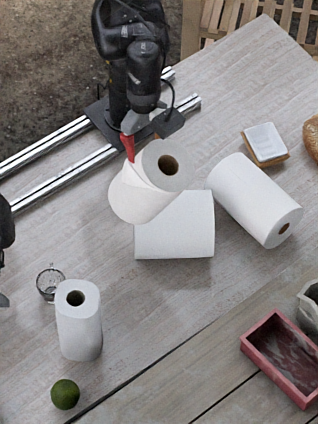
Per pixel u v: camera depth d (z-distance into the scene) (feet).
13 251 10.167
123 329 9.784
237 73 11.260
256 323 9.136
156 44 8.435
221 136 10.859
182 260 10.147
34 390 9.478
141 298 9.942
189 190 9.973
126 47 8.534
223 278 10.059
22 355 9.642
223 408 8.980
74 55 14.765
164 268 10.102
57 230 10.288
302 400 8.849
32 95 14.416
